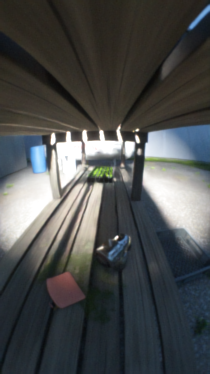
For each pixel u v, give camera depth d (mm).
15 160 3101
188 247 748
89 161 4236
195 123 242
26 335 148
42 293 298
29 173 2873
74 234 595
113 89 118
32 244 508
